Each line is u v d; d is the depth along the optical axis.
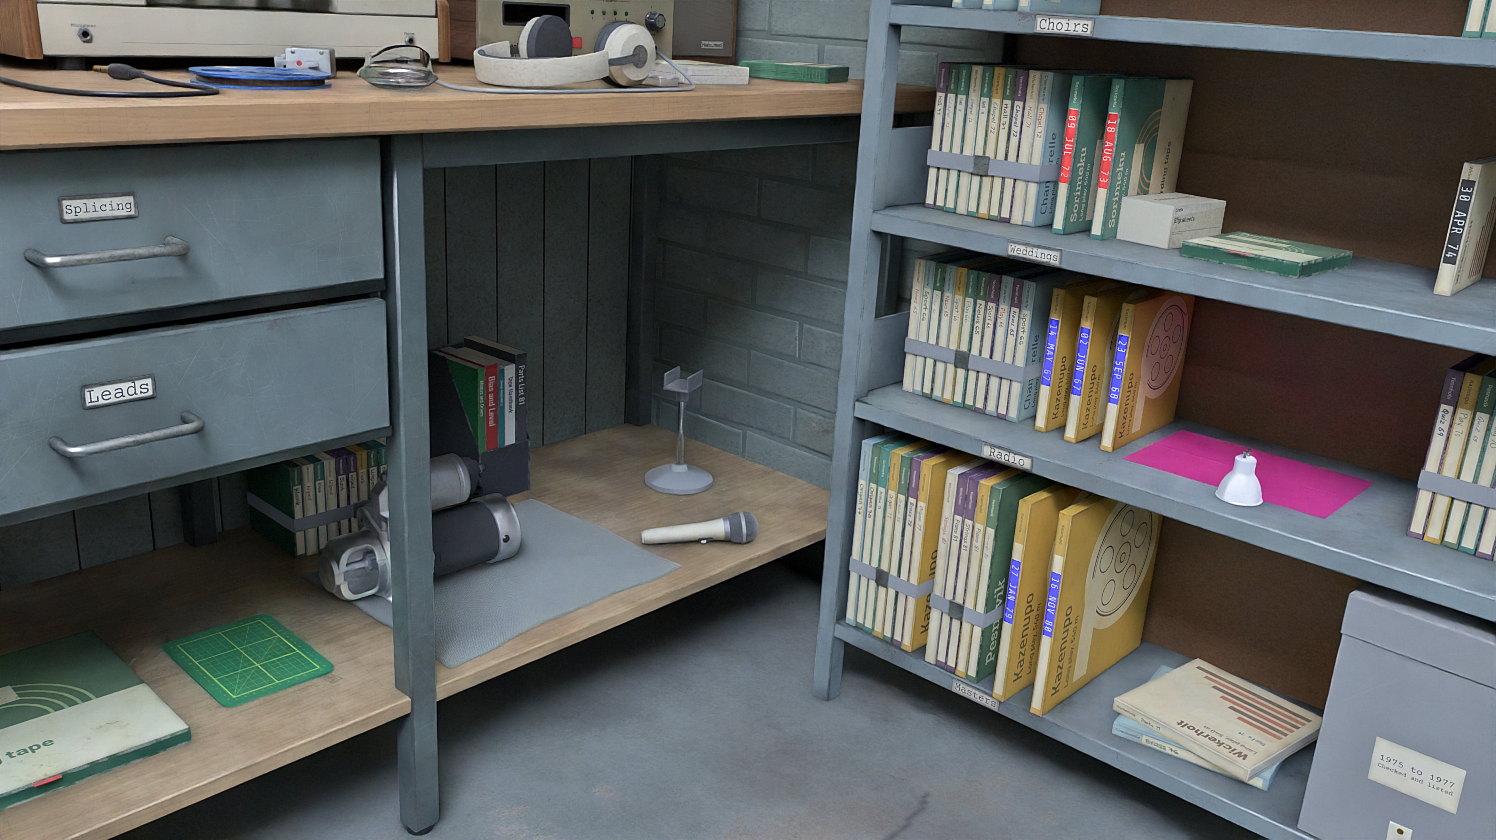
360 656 1.487
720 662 1.901
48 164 0.987
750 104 1.514
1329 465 1.522
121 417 1.081
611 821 1.522
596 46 1.405
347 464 1.743
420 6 1.475
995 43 1.716
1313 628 1.604
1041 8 1.498
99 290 1.040
